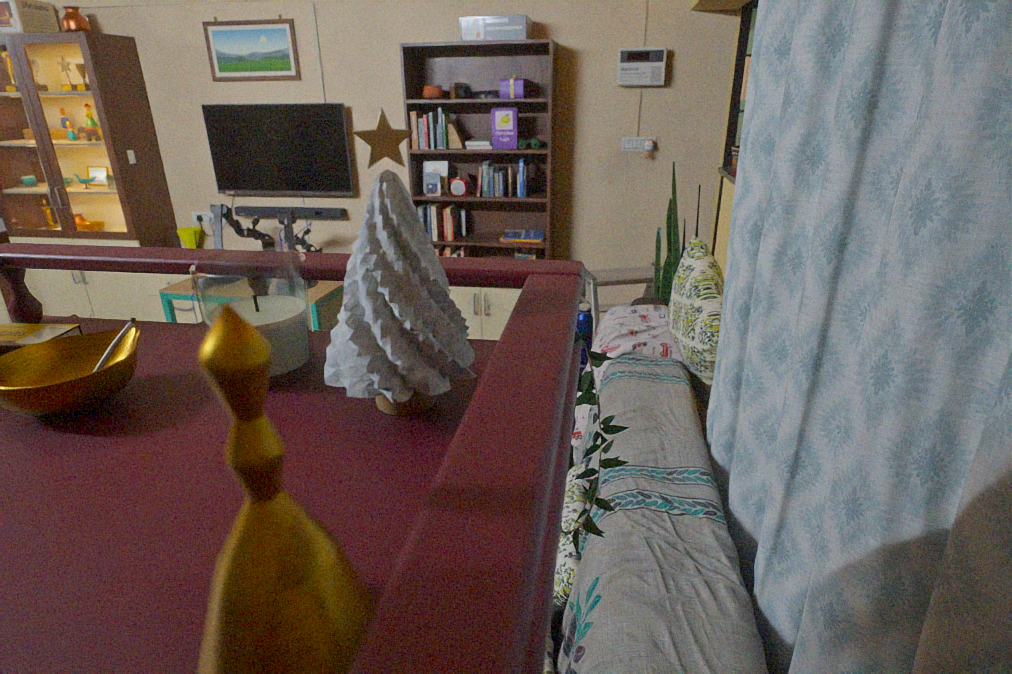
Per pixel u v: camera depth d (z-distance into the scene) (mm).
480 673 114
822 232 695
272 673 164
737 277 1131
